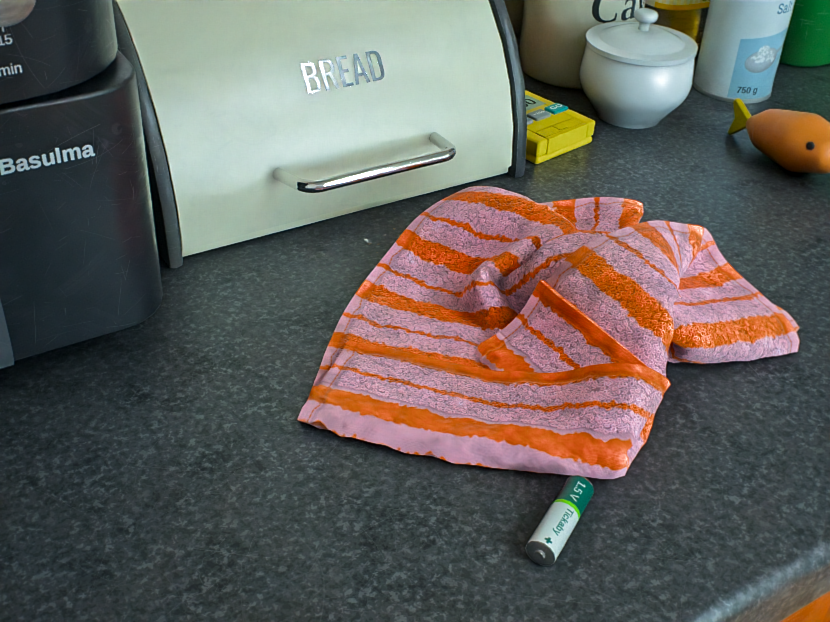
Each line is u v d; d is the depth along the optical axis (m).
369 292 0.599
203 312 0.589
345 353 0.549
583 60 0.821
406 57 0.673
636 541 0.456
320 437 0.505
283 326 0.581
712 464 0.500
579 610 0.423
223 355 0.557
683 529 0.463
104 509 0.459
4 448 0.489
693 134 0.823
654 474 0.493
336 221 0.683
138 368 0.544
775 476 0.495
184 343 0.564
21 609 0.412
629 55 0.782
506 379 0.530
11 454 0.486
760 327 0.569
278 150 0.635
